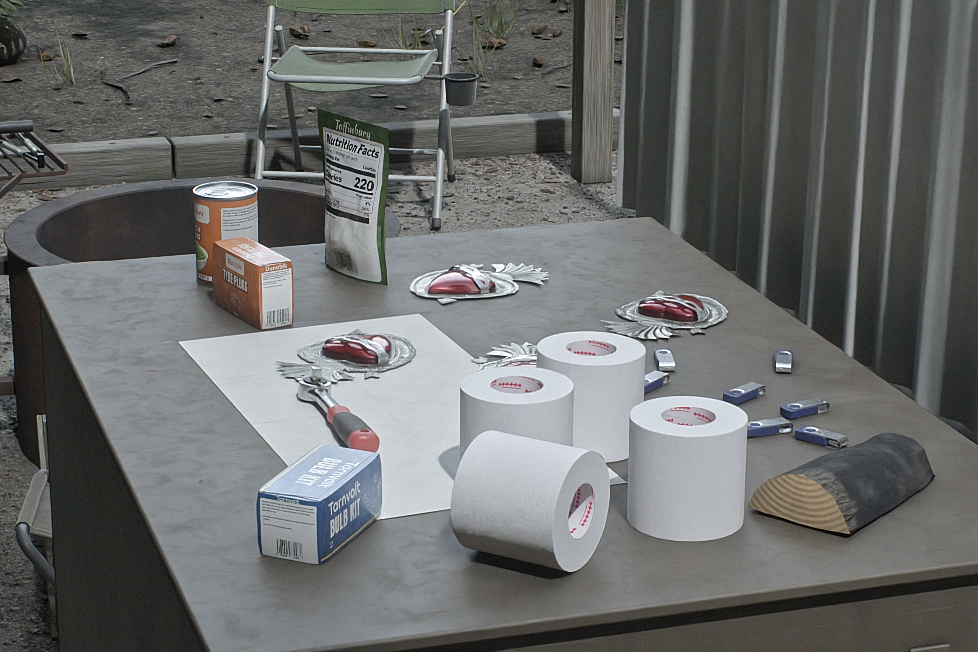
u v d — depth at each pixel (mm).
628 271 2878
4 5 8121
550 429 2158
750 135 3066
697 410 2138
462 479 2022
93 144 6998
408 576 2023
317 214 5200
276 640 1903
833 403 2438
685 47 3218
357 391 2462
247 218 2788
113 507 2419
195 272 2863
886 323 2746
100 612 2594
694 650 2013
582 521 2047
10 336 5645
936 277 2622
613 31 6903
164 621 2163
